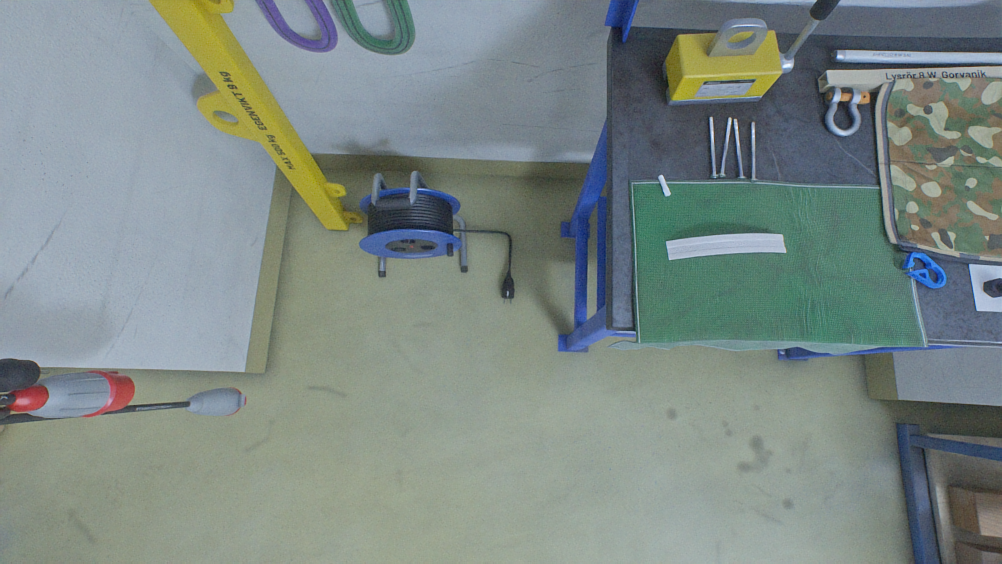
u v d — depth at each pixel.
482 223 1.547
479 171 1.558
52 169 0.775
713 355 1.469
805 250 0.644
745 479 1.396
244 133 1.114
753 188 0.661
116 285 0.901
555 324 1.483
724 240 0.628
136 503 1.367
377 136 1.357
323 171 1.578
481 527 1.363
